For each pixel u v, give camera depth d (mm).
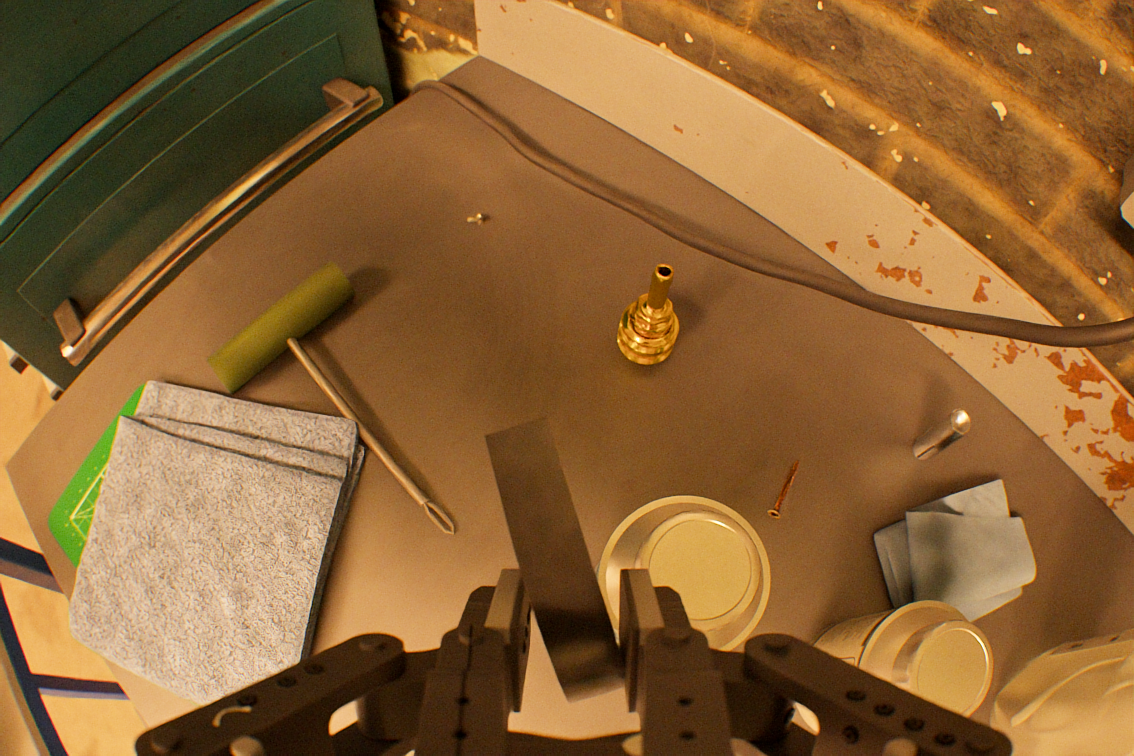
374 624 311
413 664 112
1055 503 345
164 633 281
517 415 365
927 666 211
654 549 233
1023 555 315
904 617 242
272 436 345
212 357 346
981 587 305
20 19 272
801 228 415
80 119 388
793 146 367
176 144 453
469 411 365
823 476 353
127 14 358
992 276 319
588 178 444
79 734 945
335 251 412
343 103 543
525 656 141
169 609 287
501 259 411
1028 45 219
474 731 77
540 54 459
